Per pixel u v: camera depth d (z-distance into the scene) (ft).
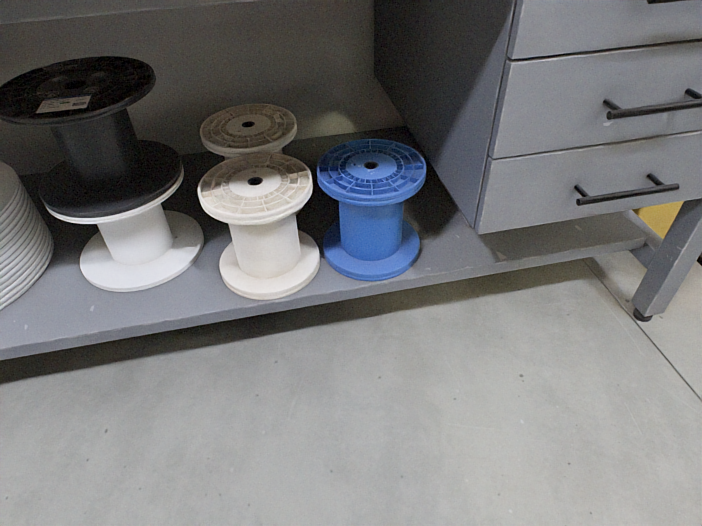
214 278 3.163
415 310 3.735
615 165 2.465
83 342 2.892
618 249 3.367
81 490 2.799
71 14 1.576
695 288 3.821
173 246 3.351
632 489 2.717
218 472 2.853
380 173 2.828
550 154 2.331
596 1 1.879
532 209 2.548
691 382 3.205
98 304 3.022
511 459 2.861
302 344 3.526
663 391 3.162
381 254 3.120
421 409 3.116
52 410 3.186
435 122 2.926
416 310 3.735
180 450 2.959
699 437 2.927
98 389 3.294
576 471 2.799
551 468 2.815
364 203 2.689
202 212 3.697
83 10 1.576
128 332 2.915
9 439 3.044
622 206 2.677
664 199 2.711
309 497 2.734
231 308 2.966
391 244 3.107
